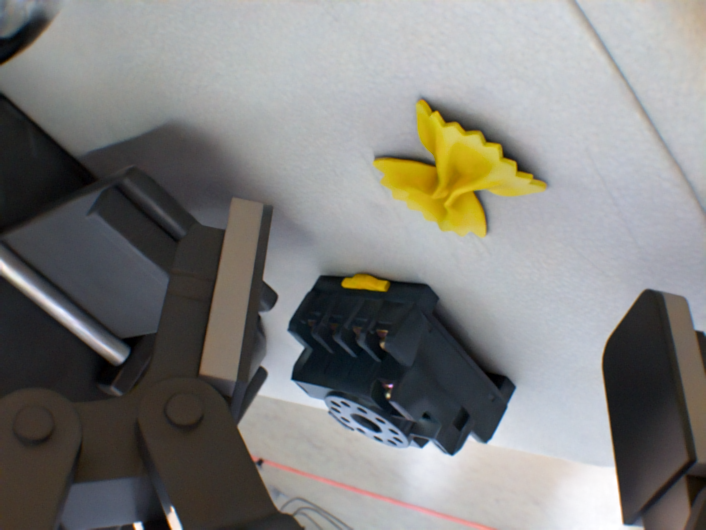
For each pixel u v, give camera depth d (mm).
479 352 253
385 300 239
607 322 203
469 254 210
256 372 338
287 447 4244
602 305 199
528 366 244
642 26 130
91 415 122
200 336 135
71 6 206
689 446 140
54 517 106
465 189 177
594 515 2840
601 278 190
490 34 146
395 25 156
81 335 275
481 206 188
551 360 234
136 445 121
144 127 241
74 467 114
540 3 134
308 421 3634
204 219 274
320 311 253
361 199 214
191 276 143
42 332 277
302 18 167
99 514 124
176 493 113
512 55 147
